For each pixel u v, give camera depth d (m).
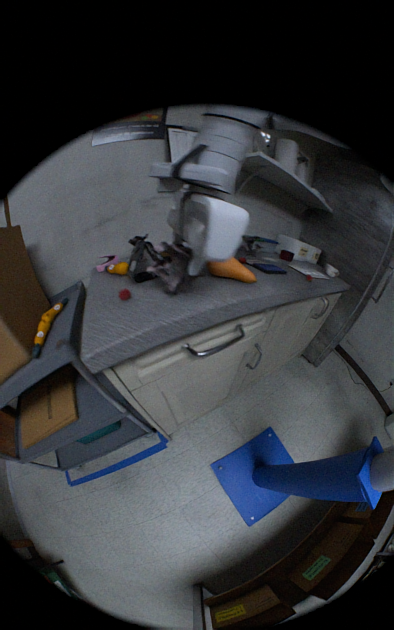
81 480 0.647
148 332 0.203
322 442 0.905
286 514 0.613
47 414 0.426
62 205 0.151
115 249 0.434
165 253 0.408
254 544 0.499
